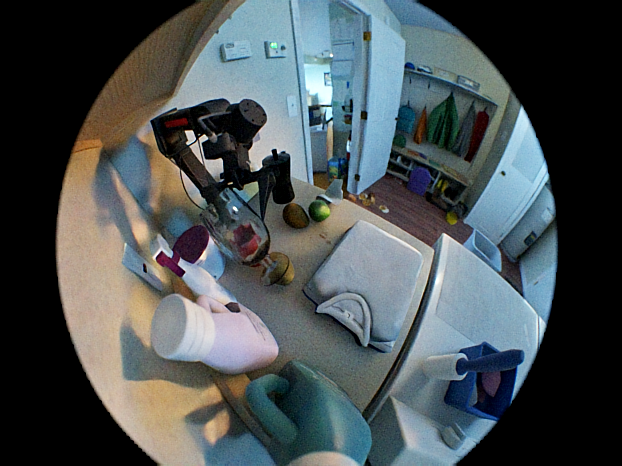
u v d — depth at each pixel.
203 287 0.259
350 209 0.541
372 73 0.881
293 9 0.262
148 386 0.074
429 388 0.196
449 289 0.318
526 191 0.577
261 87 0.496
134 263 0.185
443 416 0.143
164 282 0.277
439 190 1.744
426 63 0.928
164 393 0.087
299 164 0.970
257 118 0.212
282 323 0.339
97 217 0.113
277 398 0.178
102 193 0.141
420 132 1.663
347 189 2.087
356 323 0.299
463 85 0.705
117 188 0.217
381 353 0.274
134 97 0.120
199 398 0.128
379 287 0.335
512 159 0.604
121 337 0.081
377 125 1.400
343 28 0.777
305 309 0.355
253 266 0.431
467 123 1.023
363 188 2.033
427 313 0.299
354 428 0.086
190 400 0.112
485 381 0.130
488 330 0.216
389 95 1.209
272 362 0.286
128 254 0.178
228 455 0.074
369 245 0.405
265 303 0.370
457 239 1.438
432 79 1.042
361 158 1.617
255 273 0.424
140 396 0.056
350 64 1.093
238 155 0.244
